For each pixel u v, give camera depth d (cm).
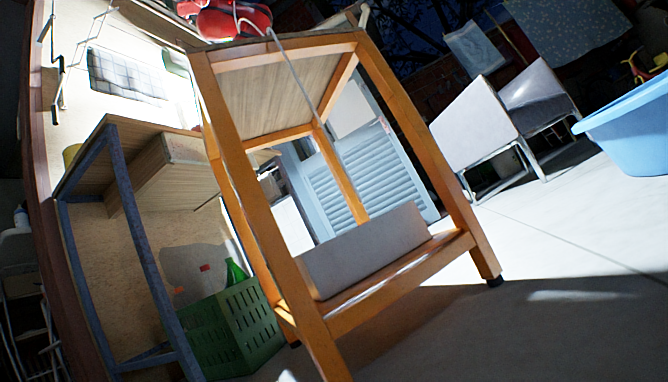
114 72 103.2
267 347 77.5
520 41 309.8
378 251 56.0
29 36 89.5
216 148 81.0
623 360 19.3
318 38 59.4
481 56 284.7
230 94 66.0
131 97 113.9
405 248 58.1
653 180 51.6
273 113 84.6
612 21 225.4
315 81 78.2
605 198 62.6
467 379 31.3
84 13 121.3
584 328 27.2
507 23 417.8
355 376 46.1
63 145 89.8
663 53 164.5
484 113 153.4
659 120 43.5
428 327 52.2
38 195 74.4
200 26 76.3
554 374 23.7
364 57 63.7
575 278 38.7
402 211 60.8
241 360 69.1
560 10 247.5
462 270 75.8
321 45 59.0
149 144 81.4
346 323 41.5
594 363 21.5
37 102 84.1
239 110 74.4
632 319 23.0
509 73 421.4
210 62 49.0
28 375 120.7
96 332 69.9
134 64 116.4
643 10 227.0
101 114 111.7
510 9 268.8
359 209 97.0
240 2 79.7
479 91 150.1
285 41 56.2
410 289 46.6
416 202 233.6
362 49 63.2
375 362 48.2
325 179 262.5
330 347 39.4
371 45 63.8
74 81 103.8
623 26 221.0
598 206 60.9
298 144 316.3
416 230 60.4
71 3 114.4
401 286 46.3
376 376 43.0
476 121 161.6
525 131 139.7
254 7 80.4
